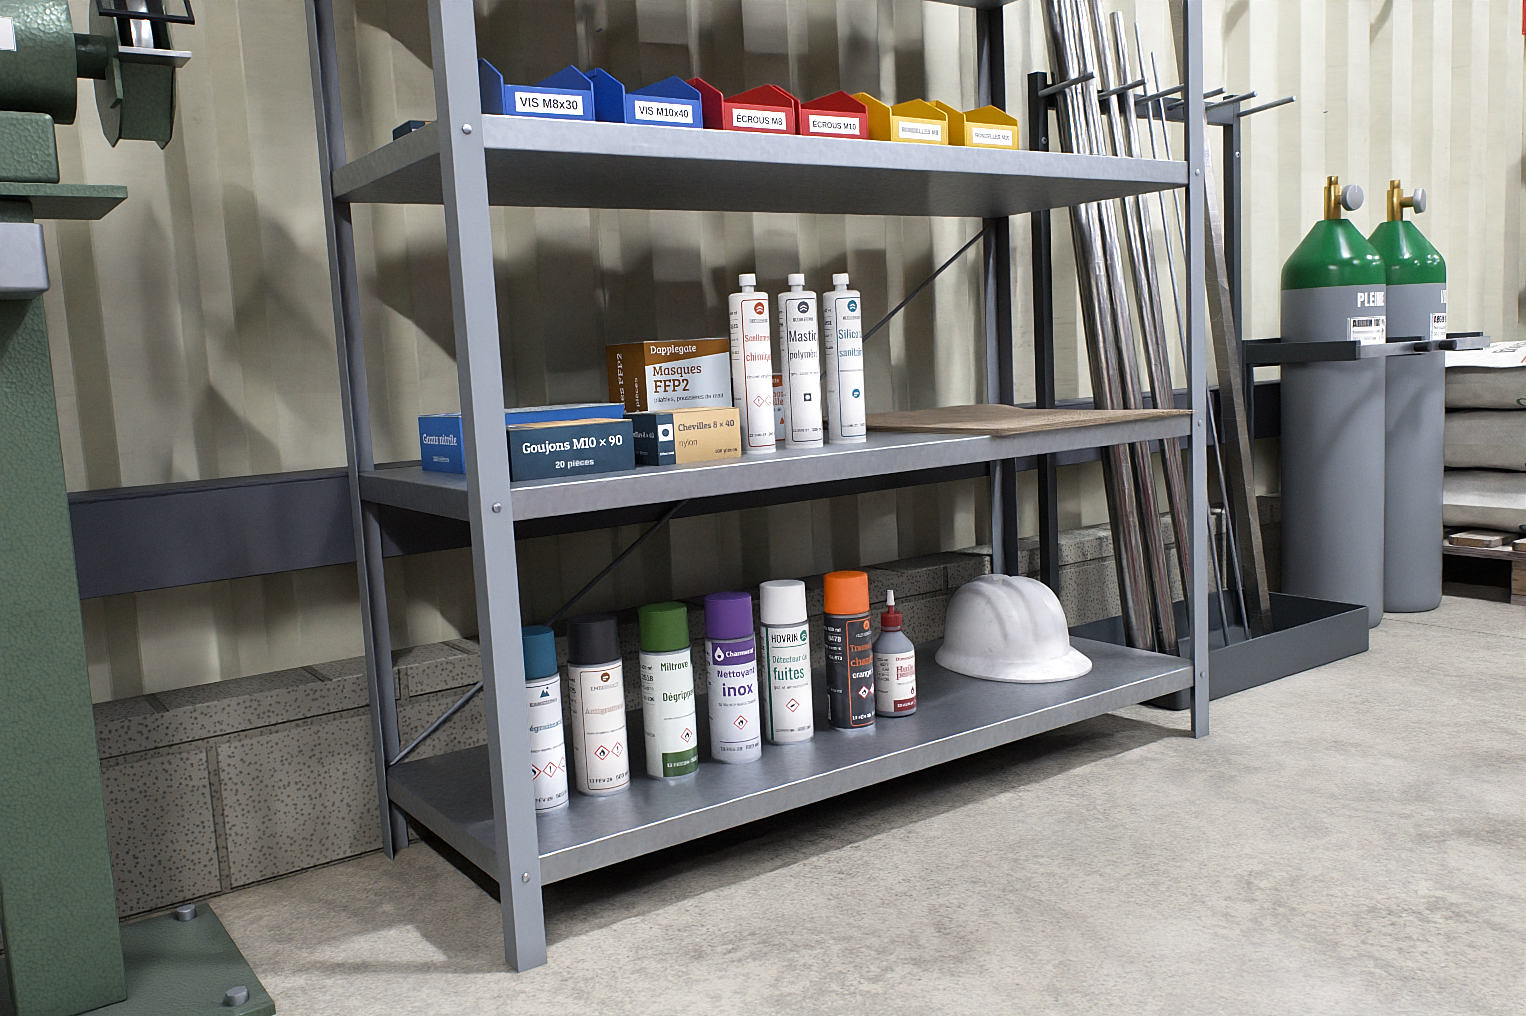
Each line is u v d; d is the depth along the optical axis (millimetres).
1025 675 1962
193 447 1658
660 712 1582
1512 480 2883
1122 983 1273
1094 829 1673
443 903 1549
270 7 1673
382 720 1704
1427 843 1573
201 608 1677
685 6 2031
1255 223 2932
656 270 2035
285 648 1762
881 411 2326
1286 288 2663
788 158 1491
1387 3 3197
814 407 1658
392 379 1835
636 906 1512
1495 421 2886
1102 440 1845
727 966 1352
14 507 1230
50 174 1210
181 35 1651
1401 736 1981
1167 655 2078
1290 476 2698
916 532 2444
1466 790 1742
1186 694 2176
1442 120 3369
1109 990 1261
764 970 1339
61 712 1266
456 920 1499
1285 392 2695
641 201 1775
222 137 1681
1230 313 2487
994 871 1558
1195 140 1913
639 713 1902
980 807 1774
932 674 2037
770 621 1696
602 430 1450
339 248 1627
